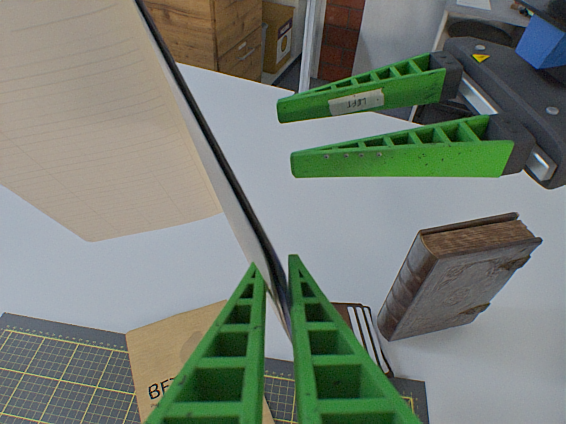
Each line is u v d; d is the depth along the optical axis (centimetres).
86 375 48.4
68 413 45.2
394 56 237.0
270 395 47.9
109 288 57.7
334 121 91.9
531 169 19.4
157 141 21.6
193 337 52.2
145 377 48.3
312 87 259.7
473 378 50.7
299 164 20.6
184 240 64.8
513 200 75.6
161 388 47.4
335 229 68.1
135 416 45.4
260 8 186.6
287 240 65.9
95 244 63.3
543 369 51.9
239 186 9.4
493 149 19.0
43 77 16.1
